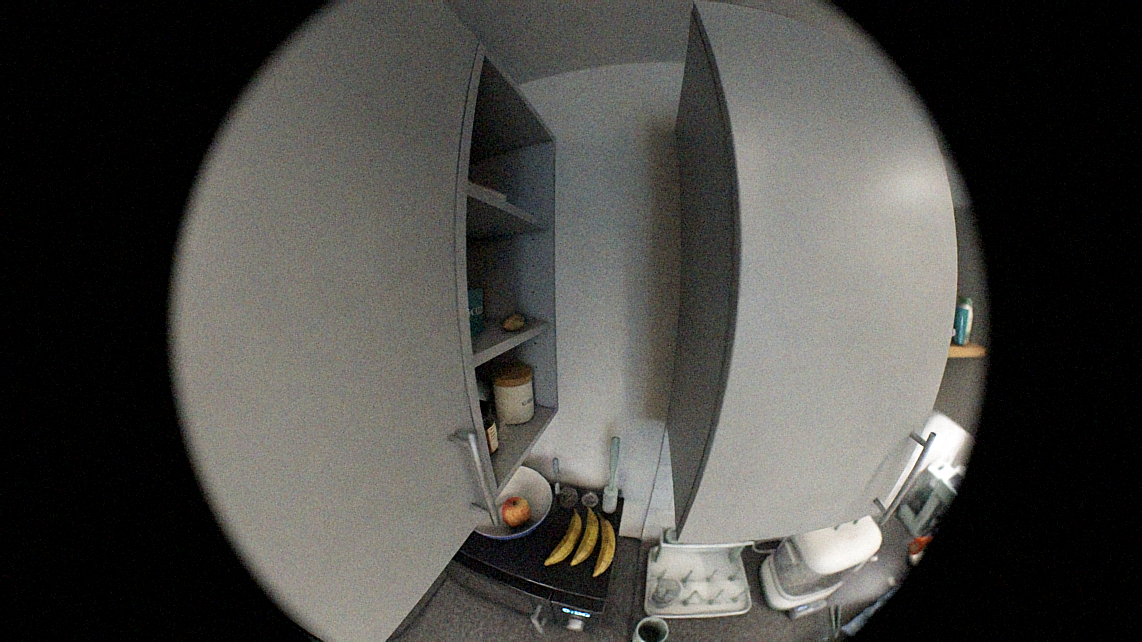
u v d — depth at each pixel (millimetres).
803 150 133
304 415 95
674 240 480
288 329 89
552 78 459
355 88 86
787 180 146
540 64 409
